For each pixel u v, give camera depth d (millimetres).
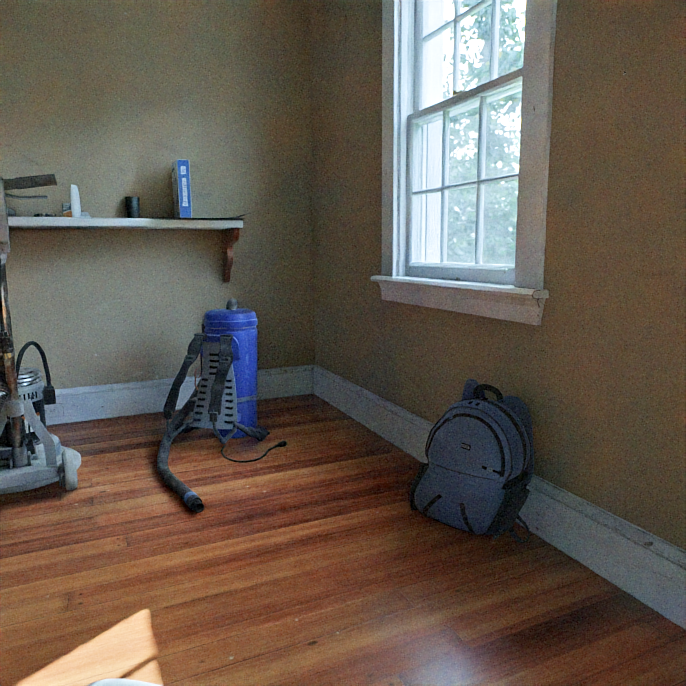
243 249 3282
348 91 2850
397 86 2408
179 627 1374
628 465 1489
